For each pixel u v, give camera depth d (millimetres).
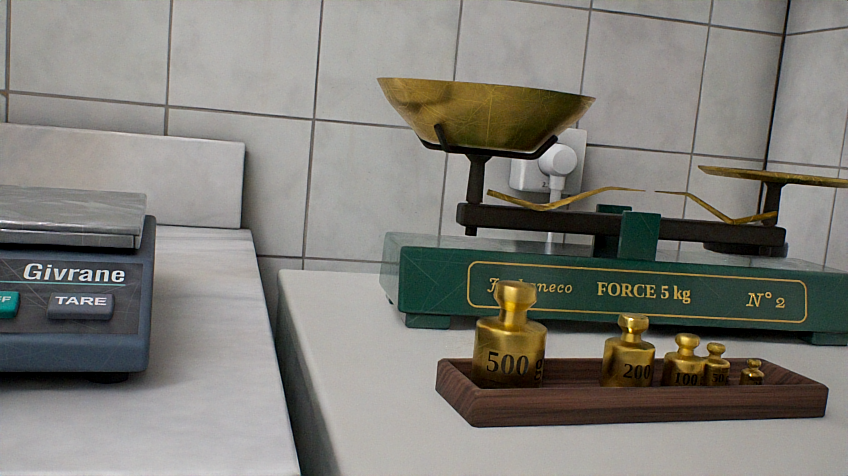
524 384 453
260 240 889
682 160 986
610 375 487
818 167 922
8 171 803
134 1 825
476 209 669
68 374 366
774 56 993
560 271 654
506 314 460
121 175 826
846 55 890
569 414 447
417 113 625
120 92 836
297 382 598
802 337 713
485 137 617
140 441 301
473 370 466
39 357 338
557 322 701
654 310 667
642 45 952
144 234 481
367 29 880
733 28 976
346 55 879
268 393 365
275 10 856
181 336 443
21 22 806
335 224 905
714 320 677
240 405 347
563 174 883
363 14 877
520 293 453
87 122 833
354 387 480
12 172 804
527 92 573
